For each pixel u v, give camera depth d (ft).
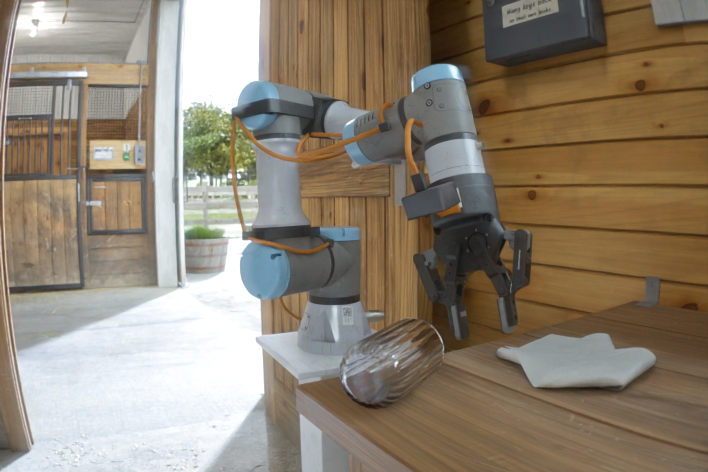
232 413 6.859
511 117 3.548
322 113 2.531
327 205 4.810
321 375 2.398
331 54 4.606
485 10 3.332
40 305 13.449
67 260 15.733
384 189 3.866
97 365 8.604
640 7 2.494
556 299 3.274
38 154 25.332
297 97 2.416
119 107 27.181
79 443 5.525
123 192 16.804
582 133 3.019
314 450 2.749
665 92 2.476
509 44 3.177
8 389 4.930
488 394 1.488
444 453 1.130
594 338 1.826
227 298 15.234
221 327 11.729
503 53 3.233
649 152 2.598
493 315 3.806
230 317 12.757
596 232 2.975
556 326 2.256
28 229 14.972
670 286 2.512
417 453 1.137
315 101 2.496
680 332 1.966
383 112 1.915
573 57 3.009
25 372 7.818
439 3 4.122
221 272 20.687
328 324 2.647
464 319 1.763
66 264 15.721
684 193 2.409
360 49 4.131
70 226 15.728
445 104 1.749
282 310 6.014
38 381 7.474
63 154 26.100
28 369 7.993
